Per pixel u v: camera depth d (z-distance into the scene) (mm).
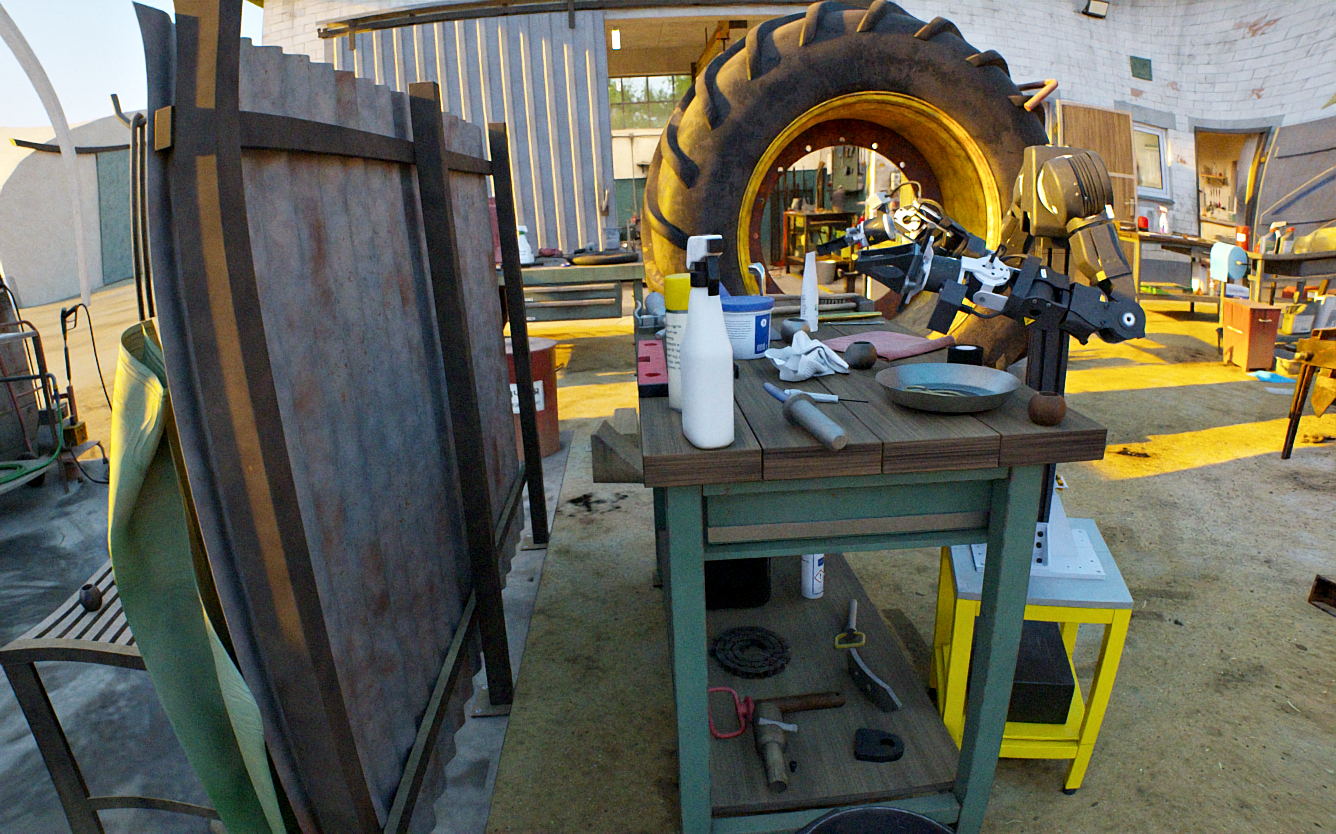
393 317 1331
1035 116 2908
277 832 815
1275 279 4683
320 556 951
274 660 746
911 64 2809
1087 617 1269
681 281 1052
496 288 2321
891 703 1418
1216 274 4954
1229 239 8310
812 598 1852
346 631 1055
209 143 592
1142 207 7546
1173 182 7454
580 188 7181
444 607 1528
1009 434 948
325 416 995
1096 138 7152
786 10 6870
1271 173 7328
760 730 1336
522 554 2565
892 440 945
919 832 1103
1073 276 1247
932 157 3276
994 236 3066
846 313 1799
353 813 812
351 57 6723
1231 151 10216
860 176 9365
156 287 624
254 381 669
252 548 707
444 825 1441
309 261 997
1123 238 6223
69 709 1687
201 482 691
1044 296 1076
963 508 1105
